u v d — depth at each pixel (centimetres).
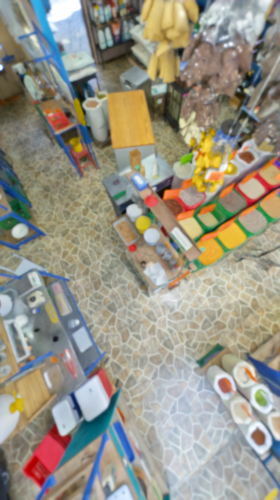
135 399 219.2
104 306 256.2
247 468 197.3
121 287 265.0
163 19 108.9
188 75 96.2
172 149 354.9
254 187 229.9
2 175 275.0
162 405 217.0
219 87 94.6
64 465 137.0
